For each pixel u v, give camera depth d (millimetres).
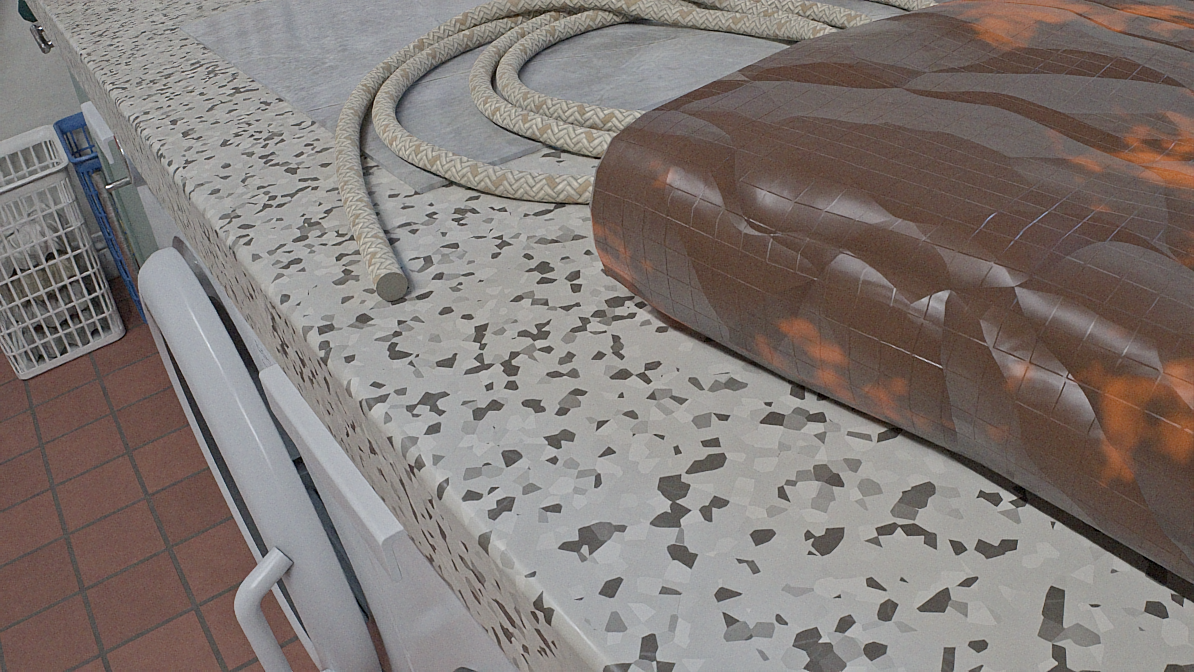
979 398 136
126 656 1249
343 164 270
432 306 215
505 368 193
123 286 2161
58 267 1849
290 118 331
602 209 186
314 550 670
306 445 394
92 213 2120
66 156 1748
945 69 193
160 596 1342
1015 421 132
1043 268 133
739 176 165
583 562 148
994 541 143
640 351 194
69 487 1565
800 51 207
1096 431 122
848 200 154
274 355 263
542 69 340
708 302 174
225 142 319
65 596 1350
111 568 1395
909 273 143
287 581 685
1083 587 134
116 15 532
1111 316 124
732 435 170
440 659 529
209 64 406
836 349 155
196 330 682
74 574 1388
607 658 133
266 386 428
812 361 161
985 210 146
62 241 1945
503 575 153
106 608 1327
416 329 208
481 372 193
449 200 261
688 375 186
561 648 143
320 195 272
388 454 188
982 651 127
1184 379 115
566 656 143
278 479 658
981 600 134
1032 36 206
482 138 290
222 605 1321
